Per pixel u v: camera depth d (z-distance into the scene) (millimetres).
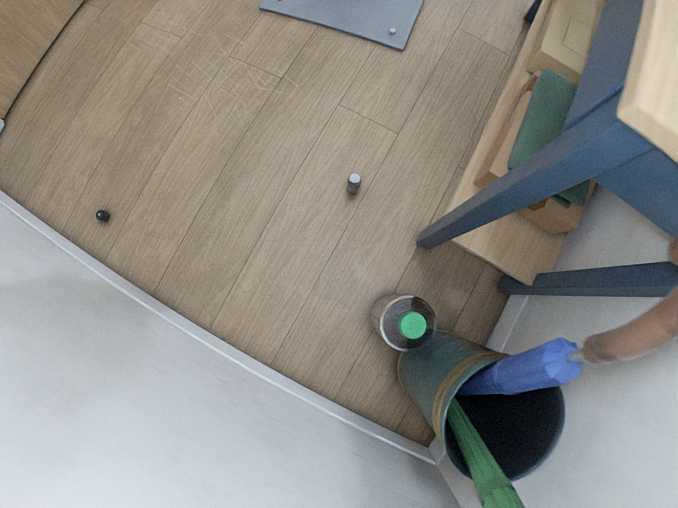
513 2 1054
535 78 726
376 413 948
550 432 508
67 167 1009
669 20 195
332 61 1032
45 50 1035
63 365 435
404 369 834
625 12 275
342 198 996
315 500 465
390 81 1026
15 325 440
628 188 306
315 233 989
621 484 361
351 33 1033
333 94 1022
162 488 335
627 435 396
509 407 657
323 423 784
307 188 999
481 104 1020
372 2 1037
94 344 546
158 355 661
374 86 1024
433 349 731
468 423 568
